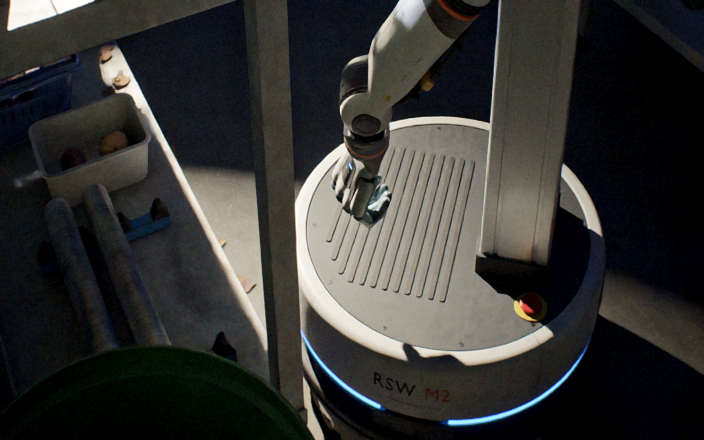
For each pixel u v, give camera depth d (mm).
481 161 1588
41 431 914
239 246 1842
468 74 2275
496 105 1256
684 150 2036
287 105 1055
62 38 865
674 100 2181
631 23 2446
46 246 1475
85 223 1580
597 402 1531
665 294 1710
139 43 2408
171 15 915
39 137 1671
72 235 1452
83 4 862
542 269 1351
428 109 2171
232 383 937
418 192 1532
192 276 1486
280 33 1010
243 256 1821
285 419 902
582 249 1420
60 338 1384
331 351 1352
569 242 1433
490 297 1353
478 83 2246
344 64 2316
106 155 1592
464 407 1289
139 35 2437
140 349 943
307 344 1433
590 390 1551
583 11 2298
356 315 1334
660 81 2241
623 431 1481
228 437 971
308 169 2017
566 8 1161
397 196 1523
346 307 1346
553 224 1319
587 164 2009
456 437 1340
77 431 949
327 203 1516
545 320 1315
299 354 1239
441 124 1669
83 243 1467
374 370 1301
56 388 922
